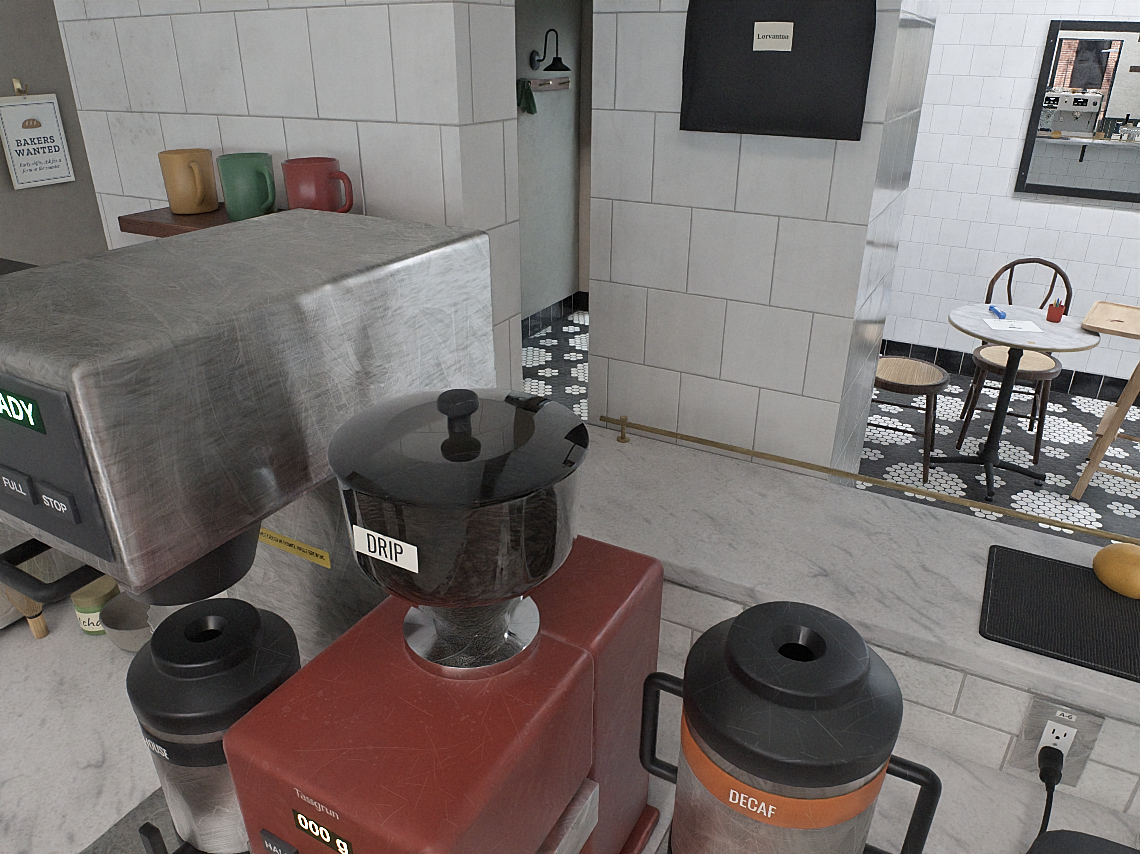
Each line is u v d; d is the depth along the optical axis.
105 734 1.118
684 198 1.393
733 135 1.311
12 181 2.406
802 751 0.573
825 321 1.355
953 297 4.734
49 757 1.078
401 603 0.764
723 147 1.327
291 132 1.246
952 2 4.169
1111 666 0.977
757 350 1.435
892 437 4.089
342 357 0.715
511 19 1.147
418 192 1.172
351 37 1.125
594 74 1.385
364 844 0.563
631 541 1.237
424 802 0.560
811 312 1.361
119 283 0.679
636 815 0.952
